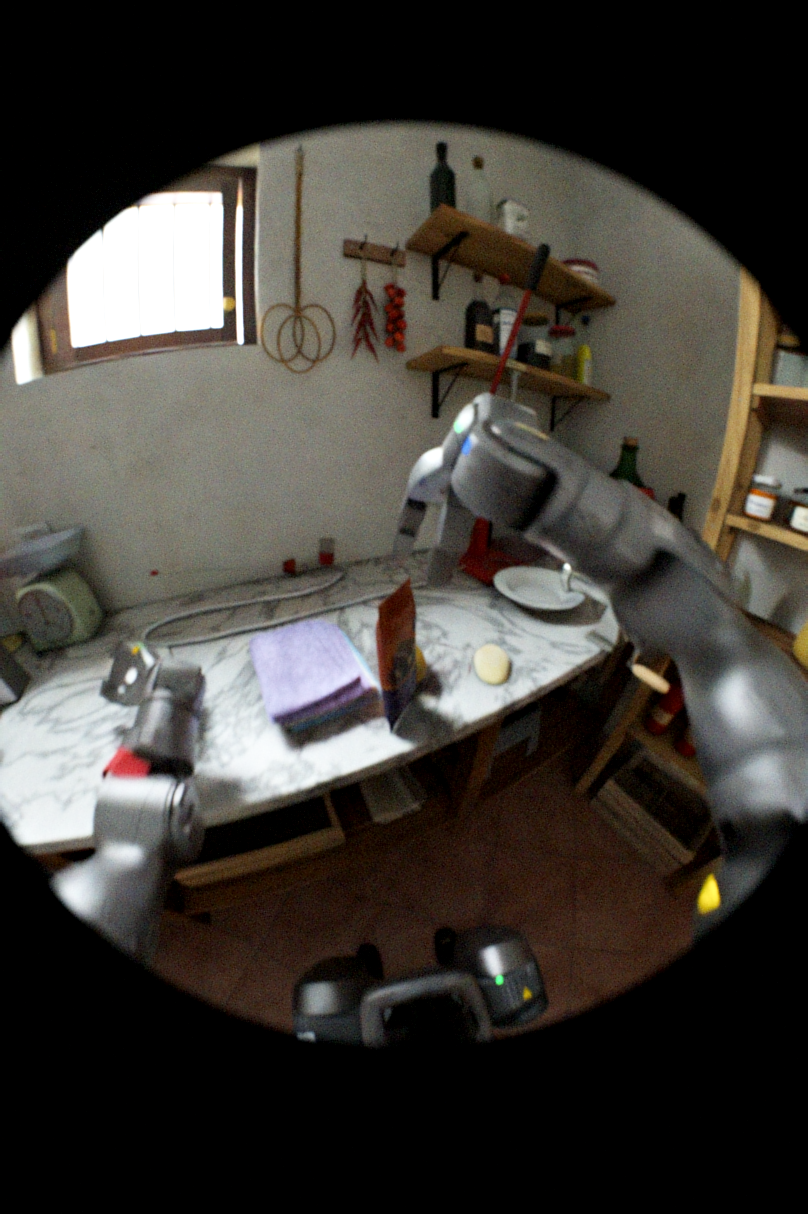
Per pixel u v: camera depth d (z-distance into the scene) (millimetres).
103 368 437
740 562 635
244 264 532
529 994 182
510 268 649
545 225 677
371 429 796
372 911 677
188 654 512
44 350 393
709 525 507
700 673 119
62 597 458
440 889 741
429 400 828
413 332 717
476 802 869
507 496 157
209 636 553
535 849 834
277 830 692
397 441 843
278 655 461
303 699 375
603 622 530
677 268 506
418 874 789
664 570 142
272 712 353
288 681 409
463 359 643
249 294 578
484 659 491
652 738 720
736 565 648
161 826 133
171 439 582
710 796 86
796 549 482
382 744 366
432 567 274
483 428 154
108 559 607
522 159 524
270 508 766
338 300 603
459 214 447
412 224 560
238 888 584
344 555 920
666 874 621
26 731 285
